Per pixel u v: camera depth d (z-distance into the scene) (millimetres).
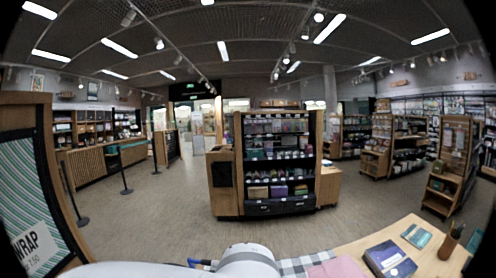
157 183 3022
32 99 121
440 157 1018
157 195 2460
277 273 118
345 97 6410
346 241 1179
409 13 1222
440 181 865
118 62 3699
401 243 326
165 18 2394
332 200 1826
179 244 1332
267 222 1758
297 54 4809
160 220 1730
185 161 4975
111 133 5018
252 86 7672
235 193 1772
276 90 6967
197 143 5894
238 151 1696
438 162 926
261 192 1728
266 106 7773
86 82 3647
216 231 1607
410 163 2161
